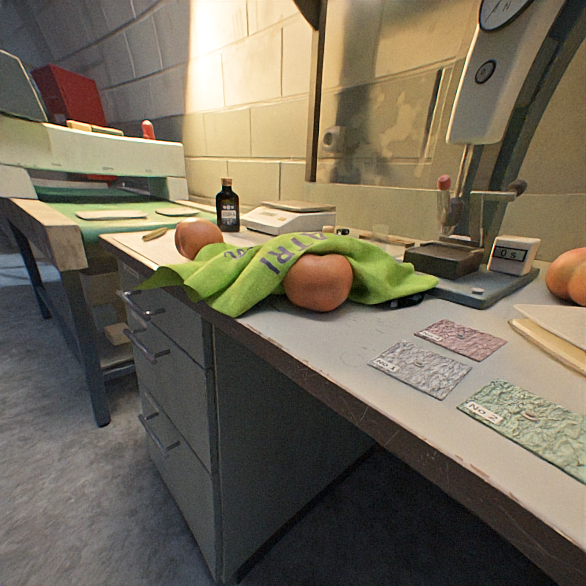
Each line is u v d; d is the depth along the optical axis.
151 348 0.766
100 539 0.941
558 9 0.442
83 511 1.006
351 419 0.276
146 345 0.792
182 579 0.857
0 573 0.925
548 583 0.937
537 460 0.218
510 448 0.225
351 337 0.357
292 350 0.326
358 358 0.318
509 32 0.435
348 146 1.055
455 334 0.371
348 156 1.063
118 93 2.345
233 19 1.323
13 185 1.302
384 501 1.047
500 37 0.440
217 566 0.754
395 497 1.062
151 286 0.454
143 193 1.939
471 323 0.406
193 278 0.414
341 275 0.382
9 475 1.132
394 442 0.247
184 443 0.739
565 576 0.190
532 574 0.942
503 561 0.948
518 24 0.430
